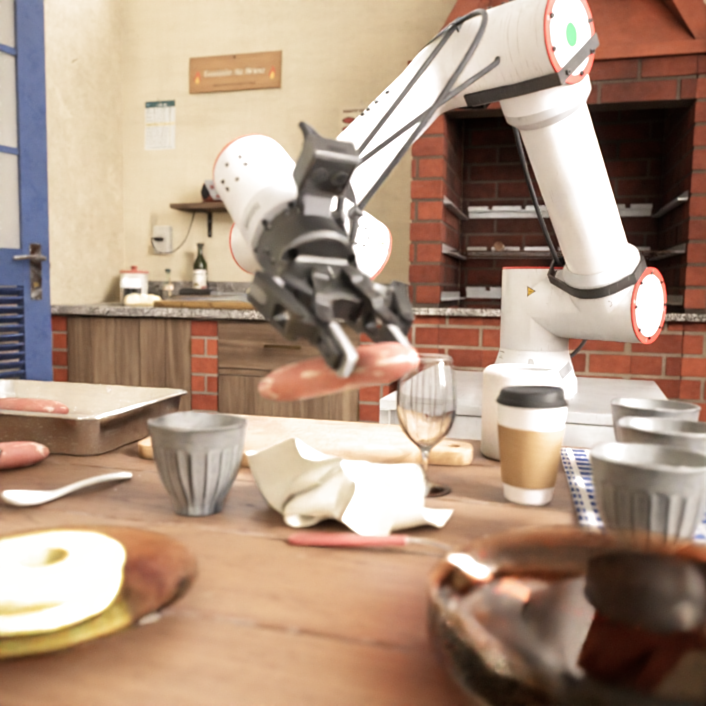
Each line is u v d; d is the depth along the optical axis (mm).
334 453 762
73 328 2539
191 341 2413
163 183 3059
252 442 810
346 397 2281
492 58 873
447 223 2271
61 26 2681
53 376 2581
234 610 426
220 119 2964
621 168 2466
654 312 1069
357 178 843
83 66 2817
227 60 2924
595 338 1102
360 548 530
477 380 1318
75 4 2755
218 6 2927
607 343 2033
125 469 752
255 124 2924
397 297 555
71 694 337
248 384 2371
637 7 2019
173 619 414
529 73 856
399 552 524
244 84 2906
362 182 851
